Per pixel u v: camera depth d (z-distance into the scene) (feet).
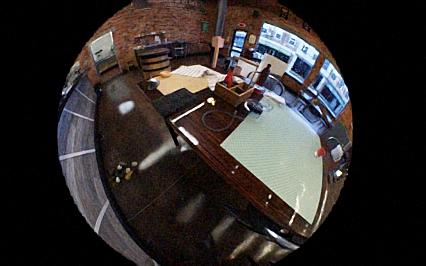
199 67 2.442
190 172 3.448
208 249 1.770
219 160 0.887
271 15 5.308
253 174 0.829
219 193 3.088
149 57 3.988
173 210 2.555
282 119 1.449
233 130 1.139
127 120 4.546
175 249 1.480
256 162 0.906
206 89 1.671
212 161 0.874
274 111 1.557
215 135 1.061
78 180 1.002
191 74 2.010
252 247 1.713
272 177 0.813
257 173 0.833
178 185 3.103
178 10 7.004
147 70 4.567
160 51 4.019
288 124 1.394
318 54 4.373
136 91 6.367
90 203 0.985
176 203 2.717
